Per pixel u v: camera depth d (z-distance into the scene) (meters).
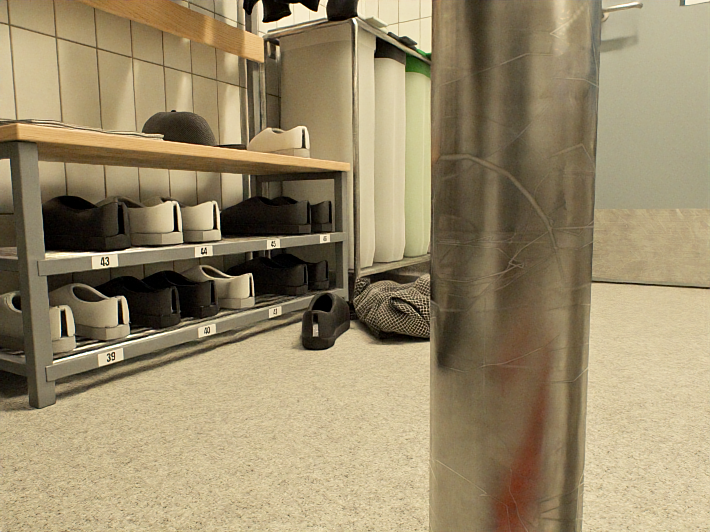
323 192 1.795
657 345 1.219
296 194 1.859
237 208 1.578
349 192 1.756
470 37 0.100
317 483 0.629
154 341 1.056
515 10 0.096
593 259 2.184
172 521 0.556
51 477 0.650
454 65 0.104
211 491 0.614
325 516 0.562
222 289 1.336
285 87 1.839
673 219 2.028
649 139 2.043
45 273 0.866
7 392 0.953
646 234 2.078
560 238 0.101
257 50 1.745
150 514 0.569
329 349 1.216
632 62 2.046
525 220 0.100
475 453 0.108
